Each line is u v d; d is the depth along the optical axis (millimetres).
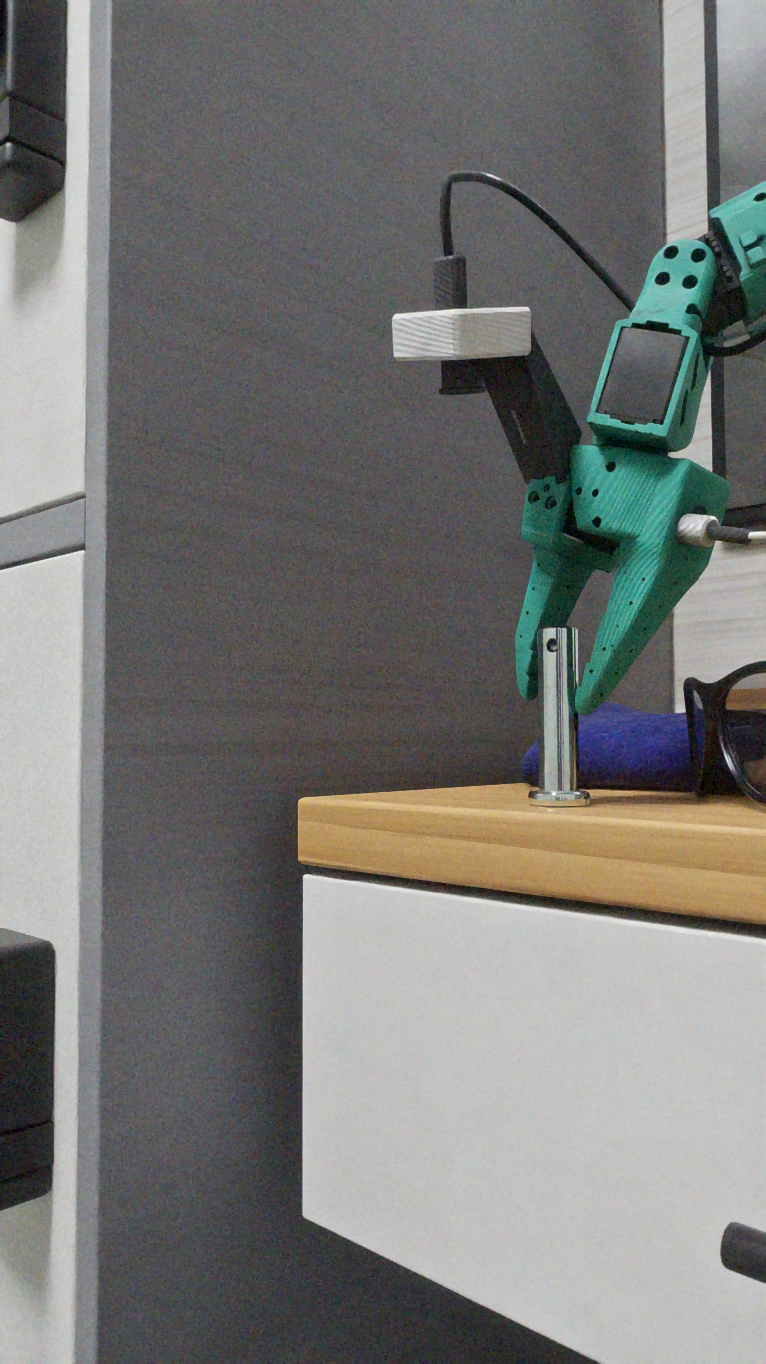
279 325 493
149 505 434
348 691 518
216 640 458
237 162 477
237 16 480
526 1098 361
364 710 526
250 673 472
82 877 420
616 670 380
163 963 431
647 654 748
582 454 380
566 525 391
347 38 535
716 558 760
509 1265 364
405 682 551
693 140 784
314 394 508
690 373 356
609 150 733
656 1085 327
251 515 476
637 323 358
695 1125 317
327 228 519
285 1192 476
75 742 427
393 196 558
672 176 796
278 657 485
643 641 378
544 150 670
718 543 759
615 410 359
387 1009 409
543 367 365
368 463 535
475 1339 574
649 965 330
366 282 539
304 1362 481
